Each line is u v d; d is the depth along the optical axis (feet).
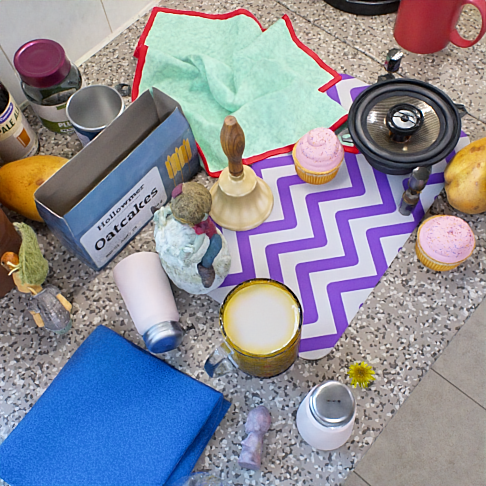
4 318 2.191
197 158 2.363
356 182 2.382
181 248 1.878
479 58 2.642
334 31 2.747
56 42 2.315
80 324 2.169
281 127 2.444
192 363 2.090
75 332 2.157
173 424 1.945
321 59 2.678
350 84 2.601
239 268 2.235
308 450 1.950
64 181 2.069
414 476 4.644
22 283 1.998
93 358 2.024
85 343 2.078
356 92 2.580
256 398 2.029
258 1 2.846
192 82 2.594
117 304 2.198
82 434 1.960
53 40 2.536
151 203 2.261
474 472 4.645
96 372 2.005
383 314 2.143
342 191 2.366
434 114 2.292
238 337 1.823
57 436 1.943
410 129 2.218
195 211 1.763
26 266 1.966
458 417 4.822
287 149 2.442
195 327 2.147
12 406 2.051
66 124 2.470
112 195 2.025
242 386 2.048
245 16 2.680
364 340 2.103
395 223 2.294
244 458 1.844
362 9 2.744
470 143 2.250
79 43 2.656
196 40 2.724
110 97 2.355
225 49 2.700
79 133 2.270
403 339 2.100
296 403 2.016
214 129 2.358
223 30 2.754
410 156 2.186
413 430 4.789
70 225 1.948
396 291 2.180
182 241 1.897
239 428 1.988
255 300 1.872
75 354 2.061
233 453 1.955
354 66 2.653
